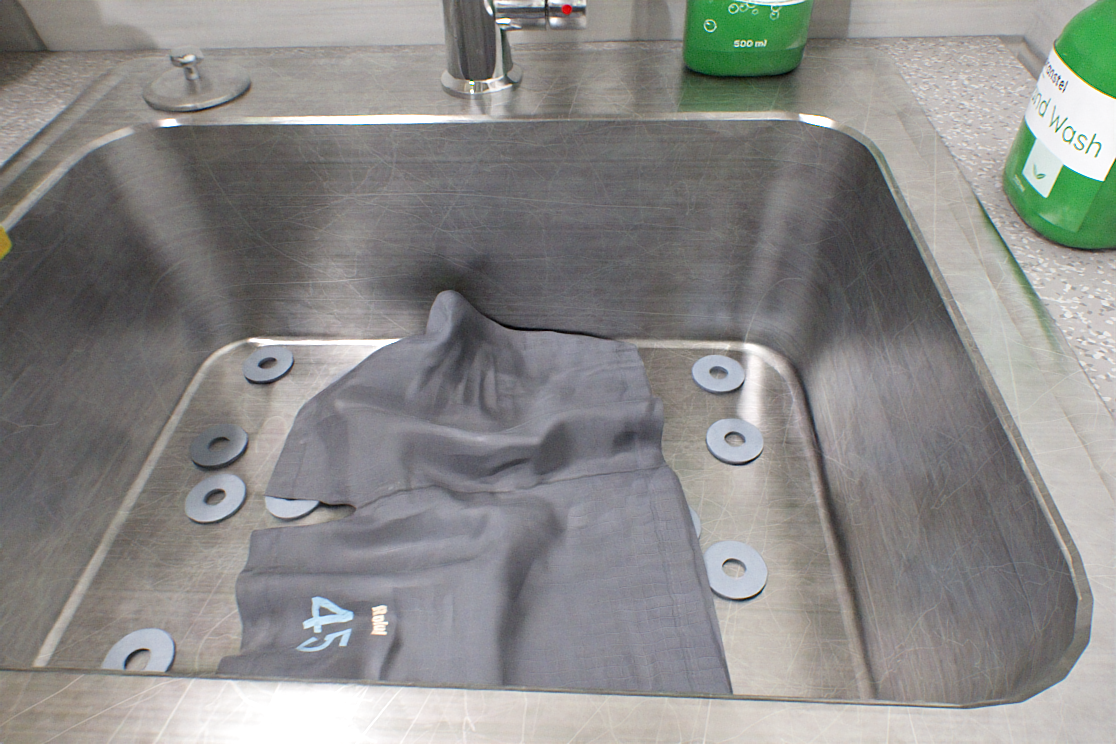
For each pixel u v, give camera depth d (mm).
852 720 207
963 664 298
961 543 306
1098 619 224
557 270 537
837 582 426
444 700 215
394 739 208
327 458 490
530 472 473
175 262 530
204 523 470
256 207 518
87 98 505
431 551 445
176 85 499
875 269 412
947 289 335
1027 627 258
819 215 480
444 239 526
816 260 493
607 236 517
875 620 384
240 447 510
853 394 433
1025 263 349
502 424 506
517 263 535
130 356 495
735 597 419
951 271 343
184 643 415
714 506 466
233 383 559
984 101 463
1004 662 268
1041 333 310
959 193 385
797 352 534
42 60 565
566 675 389
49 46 577
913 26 533
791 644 402
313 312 574
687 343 569
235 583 441
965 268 344
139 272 506
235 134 485
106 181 476
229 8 550
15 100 516
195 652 411
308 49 561
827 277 486
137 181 492
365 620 412
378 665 392
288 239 533
